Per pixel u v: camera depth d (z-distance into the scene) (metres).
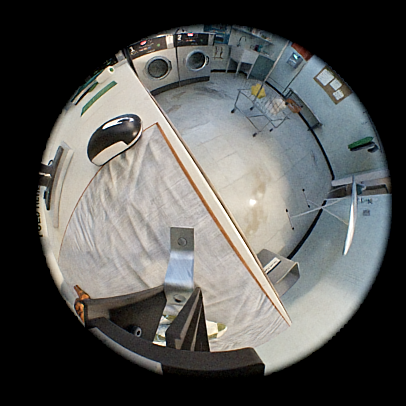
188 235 0.085
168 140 0.089
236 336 0.088
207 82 1.086
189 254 0.083
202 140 1.013
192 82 0.982
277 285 0.667
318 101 0.702
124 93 0.075
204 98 1.050
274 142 1.174
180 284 0.057
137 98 0.082
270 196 1.106
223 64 0.937
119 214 0.078
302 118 1.446
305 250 0.969
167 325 0.064
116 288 0.067
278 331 0.107
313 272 0.612
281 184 1.144
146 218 0.083
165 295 0.052
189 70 0.691
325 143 1.288
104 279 0.063
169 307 0.079
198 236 0.090
